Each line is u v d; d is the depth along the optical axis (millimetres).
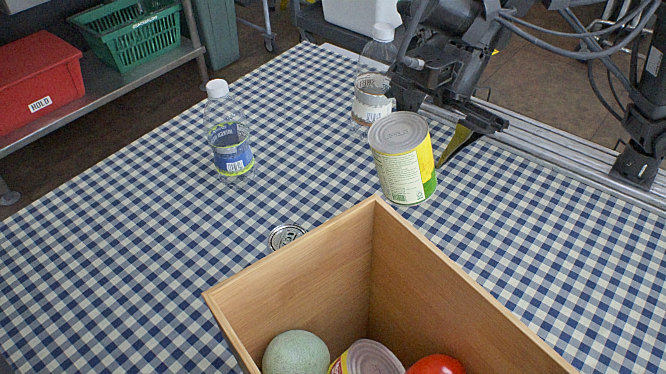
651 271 721
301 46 1263
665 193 797
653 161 774
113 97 2118
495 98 2395
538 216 809
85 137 2263
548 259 744
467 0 516
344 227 426
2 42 2112
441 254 385
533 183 867
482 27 534
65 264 764
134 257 771
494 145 947
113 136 2262
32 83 1866
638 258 739
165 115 2372
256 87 1125
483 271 732
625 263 733
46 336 672
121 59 2172
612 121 2234
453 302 393
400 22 2566
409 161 567
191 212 840
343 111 1045
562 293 699
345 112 1042
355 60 1202
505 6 515
